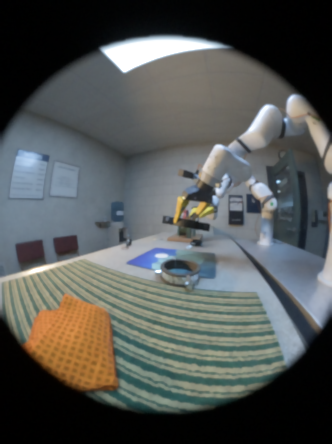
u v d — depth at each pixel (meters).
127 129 1.629
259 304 0.163
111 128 1.532
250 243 0.727
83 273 0.290
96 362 0.054
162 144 2.211
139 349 0.102
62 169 1.299
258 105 0.776
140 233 2.671
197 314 0.172
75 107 0.842
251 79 0.448
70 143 1.305
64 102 0.672
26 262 0.843
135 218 2.693
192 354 0.094
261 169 1.677
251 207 1.814
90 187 1.875
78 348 0.057
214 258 0.461
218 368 0.067
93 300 0.188
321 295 0.098
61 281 0.222
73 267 0.315
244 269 0.341
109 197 2.349
